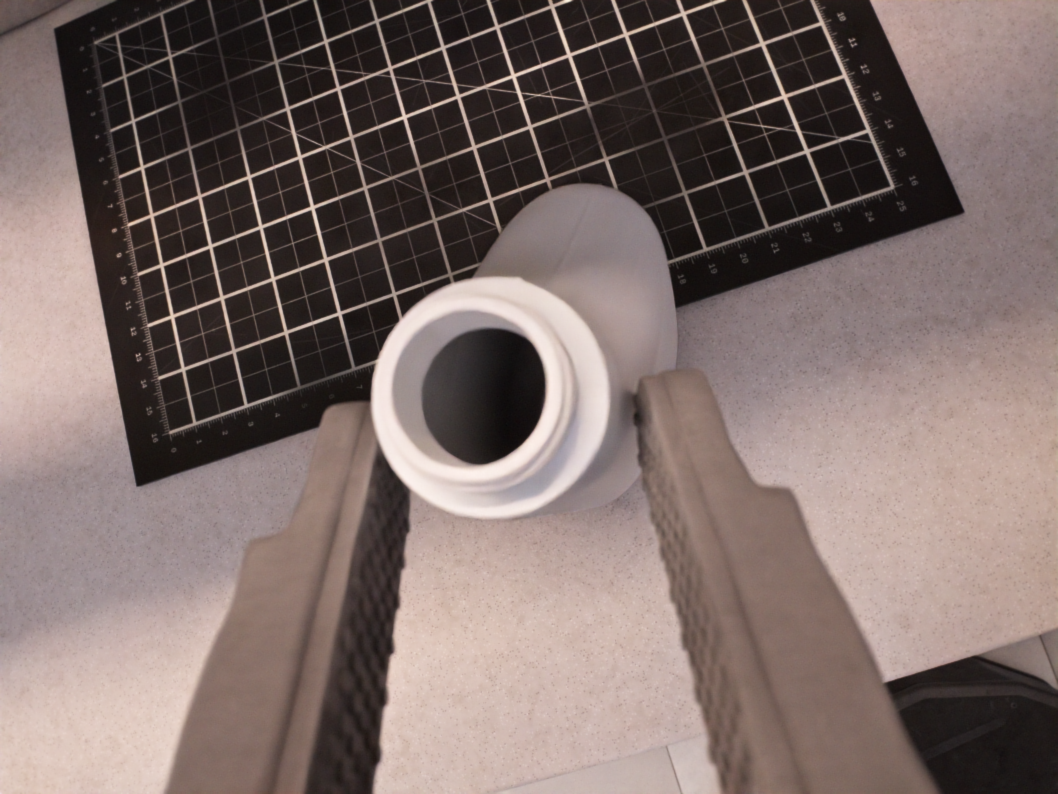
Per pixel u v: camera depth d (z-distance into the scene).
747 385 0.275
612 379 0.108
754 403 0.273
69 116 0.338
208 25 0.332
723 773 0.082
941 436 0.261
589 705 0.268
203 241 0.317
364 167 0.309
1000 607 0.251
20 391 0.325
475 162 0.301
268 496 0.299
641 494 0.276
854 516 0.262
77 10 0.349
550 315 0.105
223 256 0.314
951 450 0.260
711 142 0.286
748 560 0.085
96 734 0.298
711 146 0.286
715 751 0.087
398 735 0.278
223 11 0.332
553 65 0.301
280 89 0.321
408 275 0.299
